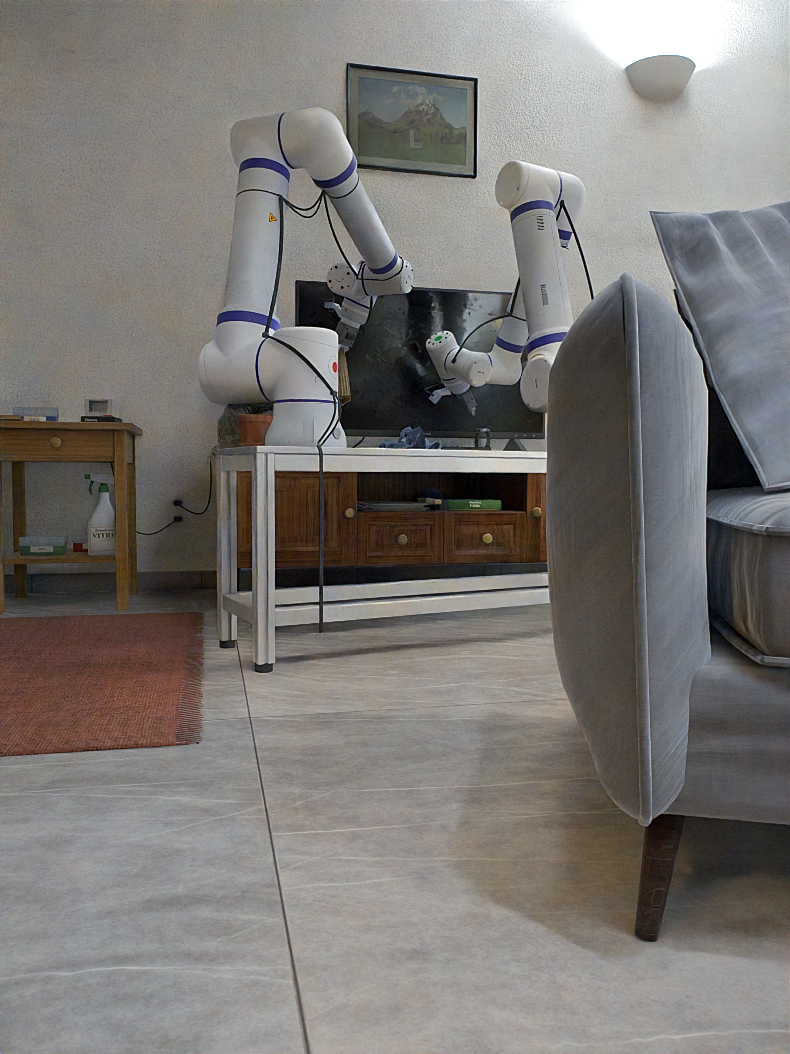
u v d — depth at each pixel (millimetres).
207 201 3062
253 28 3060
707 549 949
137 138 2994
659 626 711
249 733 1404
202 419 3106
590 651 757
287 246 3136
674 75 3321
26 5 2887
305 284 2931
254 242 2041
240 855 956
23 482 2881
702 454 753
